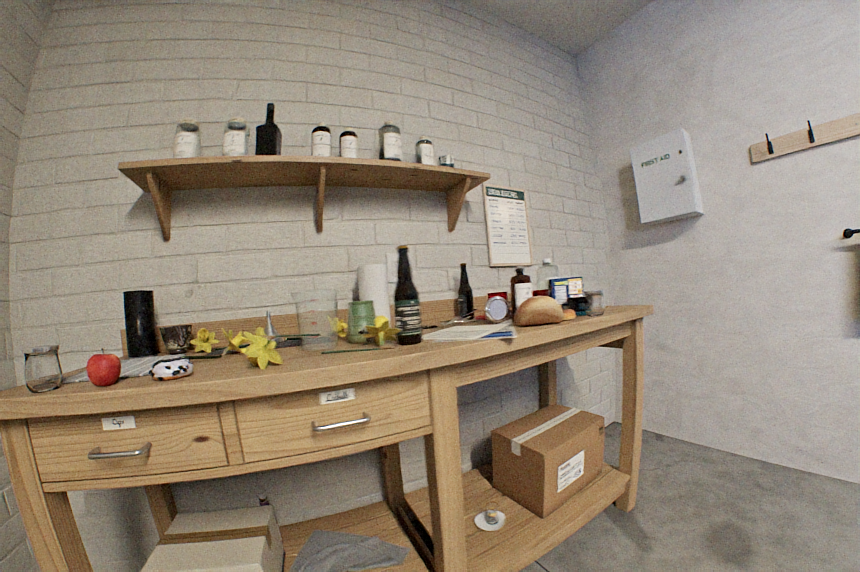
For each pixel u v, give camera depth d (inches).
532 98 67.67
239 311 40.02
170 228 35.63
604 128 74.82
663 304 65.20
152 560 20.03
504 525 37.90
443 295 54.73
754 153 41.50
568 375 69.19
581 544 38.81
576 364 70.59
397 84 51.85
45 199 26.19
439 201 55.15
